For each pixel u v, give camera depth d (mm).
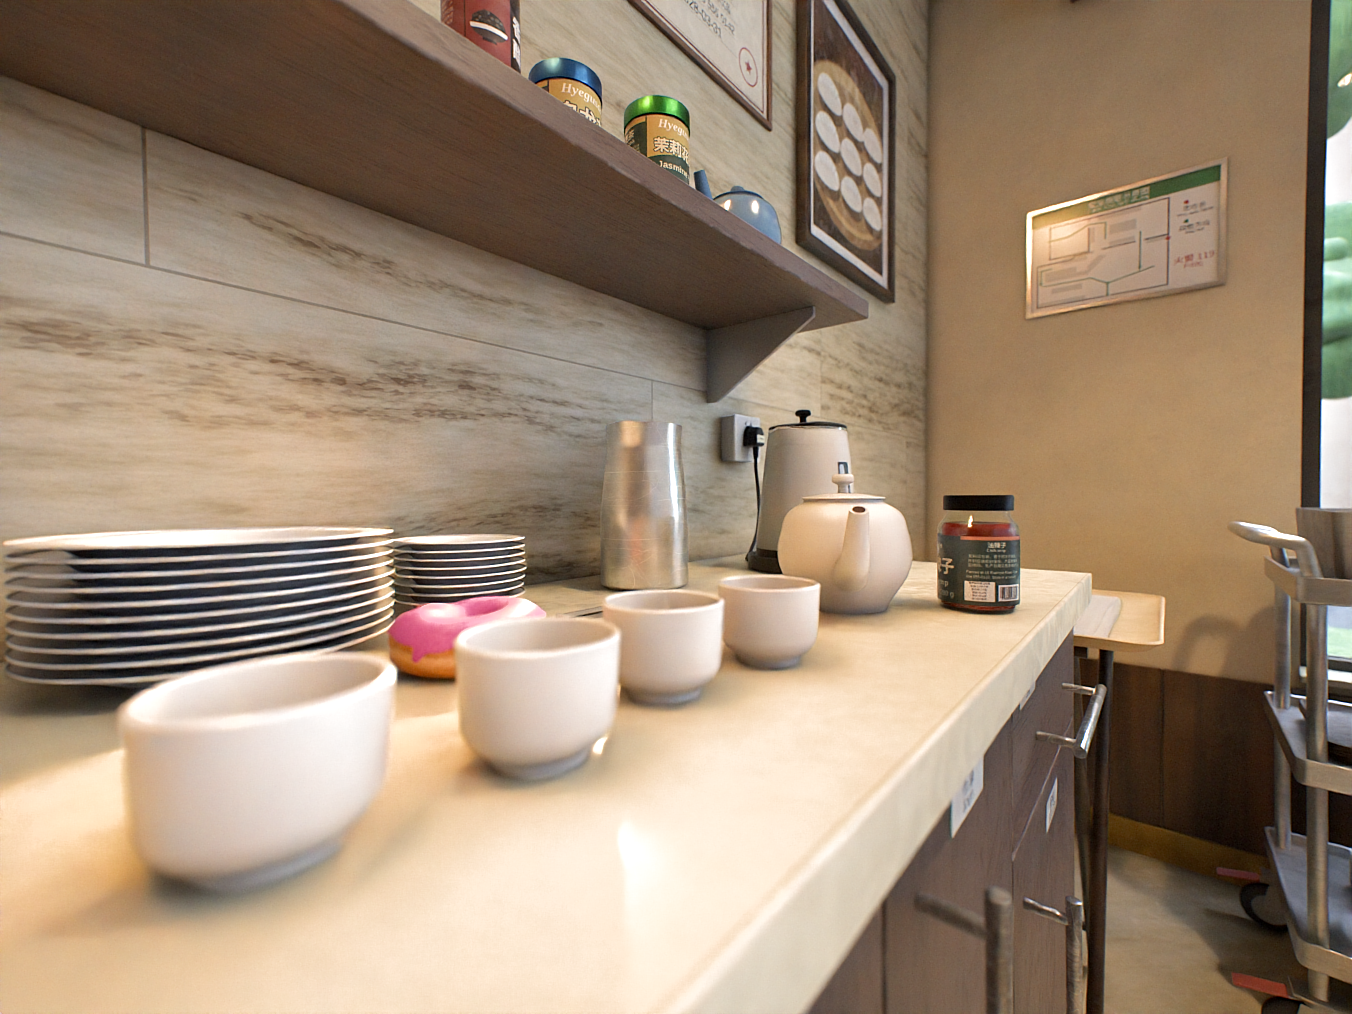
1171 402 1595
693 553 1017
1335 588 1005
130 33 377
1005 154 1844
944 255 1962
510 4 520
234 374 516
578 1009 128
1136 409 1642
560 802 213
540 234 657
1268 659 1483
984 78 1880
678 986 134
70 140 441
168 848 155
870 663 387
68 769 244
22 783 233
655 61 936
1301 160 1439
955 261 1940
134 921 156
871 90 1585
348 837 193
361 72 409
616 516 681
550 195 573
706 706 309
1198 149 1556
